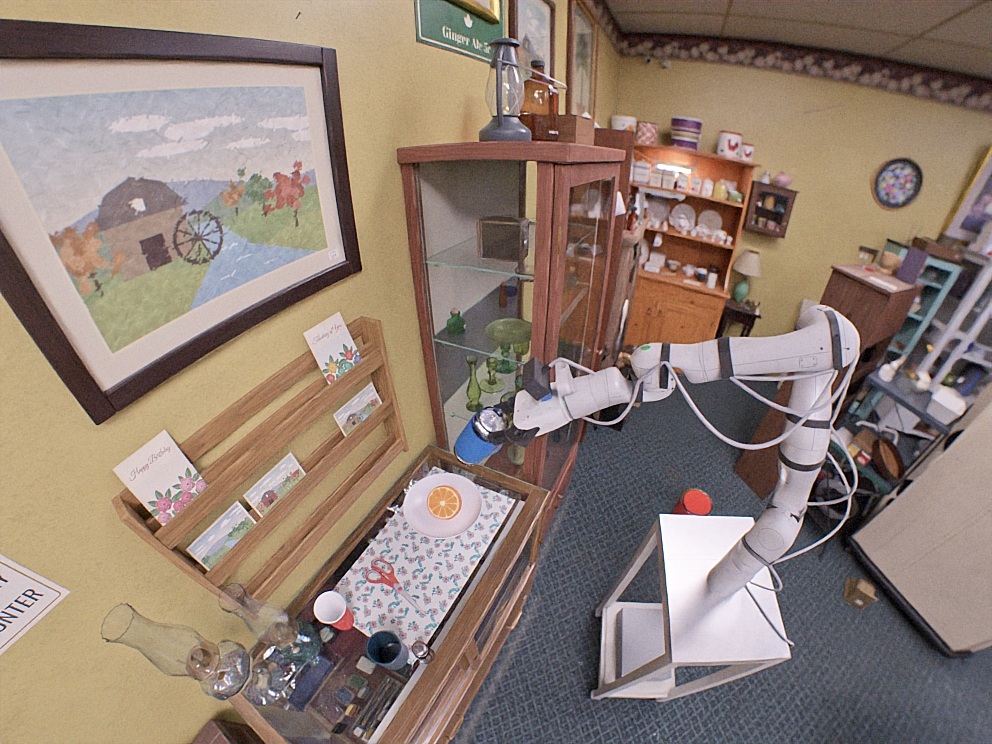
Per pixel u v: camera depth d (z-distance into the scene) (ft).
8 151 0.596
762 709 3.463
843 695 3.300
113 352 1.125
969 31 2.631
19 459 0.835
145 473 1.336
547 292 2.546
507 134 2.278
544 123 3.152
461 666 3.022
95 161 0.840
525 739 3.612
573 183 2.214
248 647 2.172
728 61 6.151
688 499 5.870
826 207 6.887
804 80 5.528
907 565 3.856
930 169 4.960
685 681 4.030
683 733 3.437
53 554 0.965
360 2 1.533
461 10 2.263
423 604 2.611
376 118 2.087
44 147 0.680
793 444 1.658
